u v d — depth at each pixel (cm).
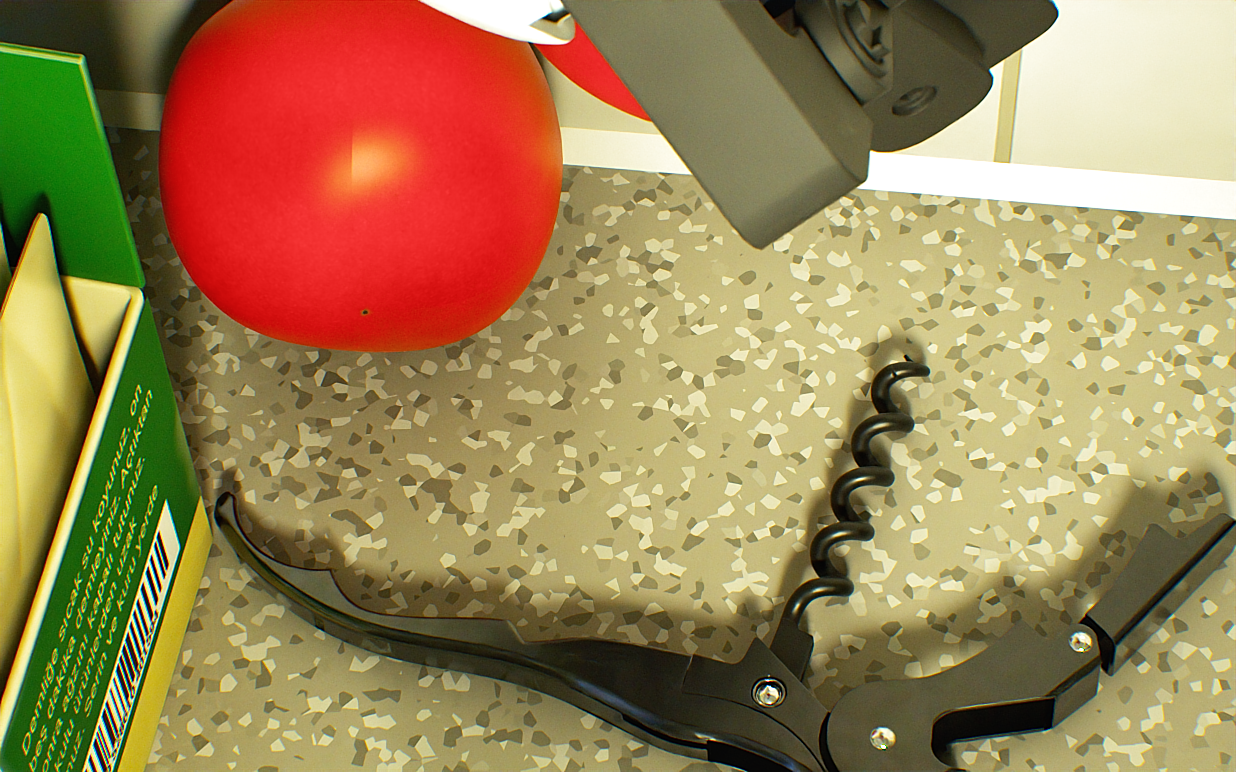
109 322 52.6
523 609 57.4
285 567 57.1
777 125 33.3
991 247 60.6
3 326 48.6
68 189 49.9
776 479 58.5
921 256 60.5
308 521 58.4
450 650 56.2
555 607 57.4
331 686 56.9
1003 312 59.9
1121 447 58.6
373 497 58.5
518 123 56.0
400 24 55.3
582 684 55.7
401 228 55.3
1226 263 60.2
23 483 49.8
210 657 57.2
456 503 58.4
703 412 59.1
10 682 48.7
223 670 57.1
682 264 60.6
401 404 59.4
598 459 58.8
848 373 59.4
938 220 60.9
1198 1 56.4
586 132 61.4
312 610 56.8
